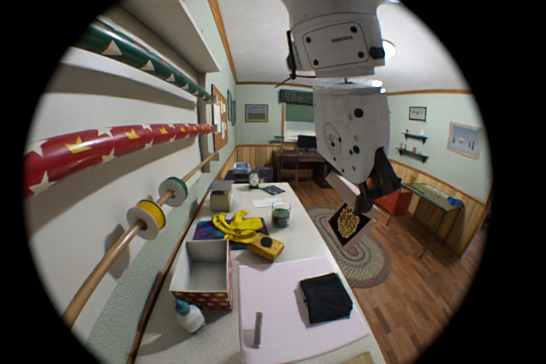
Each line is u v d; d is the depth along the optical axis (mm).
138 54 137
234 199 879
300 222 663
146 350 164
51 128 73
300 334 241
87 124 137
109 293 154
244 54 1590
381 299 900
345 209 278
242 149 3544
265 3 628
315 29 74
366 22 53
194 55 414
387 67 1228
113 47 90
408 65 942
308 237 567
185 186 356
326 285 348
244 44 1318
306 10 65
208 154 778
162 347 184
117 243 154
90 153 101
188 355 183
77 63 77
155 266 361
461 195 979
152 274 337
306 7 63
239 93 3035
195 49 371
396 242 1534
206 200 865
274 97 3105
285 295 345
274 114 3260
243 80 2799
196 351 196
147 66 176
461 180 977
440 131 1258
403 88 1662
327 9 56
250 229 595
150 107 309
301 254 486
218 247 427
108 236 188
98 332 102
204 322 249
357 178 143
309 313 276
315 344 212
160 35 240
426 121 1497
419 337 411
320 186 3380
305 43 90
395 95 2048
